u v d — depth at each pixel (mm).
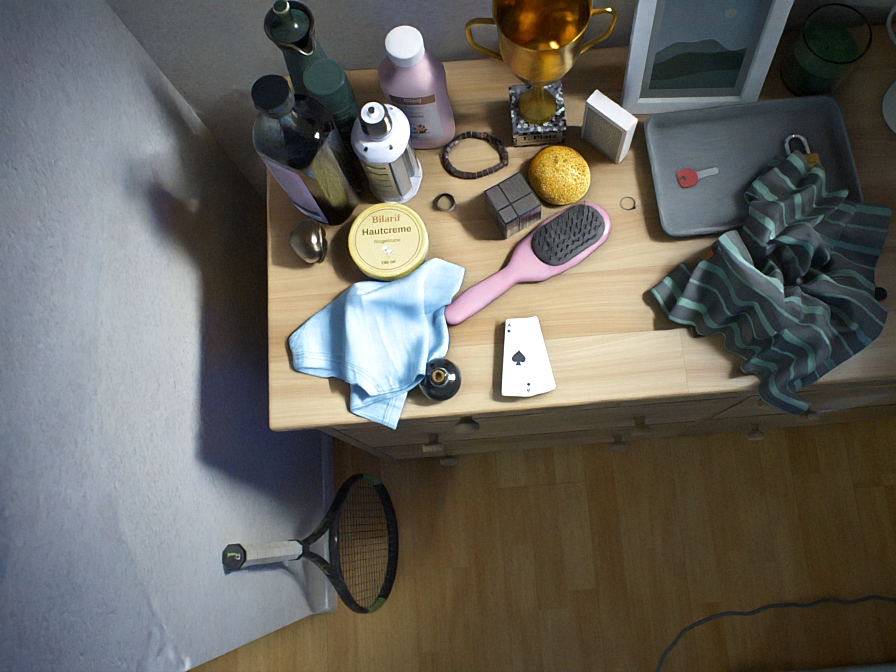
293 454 1538
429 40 1039
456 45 1054
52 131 779
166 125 1059
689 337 955
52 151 776
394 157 889
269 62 1058
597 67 1046
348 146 980
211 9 944
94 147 859
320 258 968
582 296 970
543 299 971
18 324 698
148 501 916
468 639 1721
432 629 1727
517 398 942
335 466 1818
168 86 1077
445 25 1010
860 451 1797
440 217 1000
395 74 867
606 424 1366
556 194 975
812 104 1010
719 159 1004
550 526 1774
